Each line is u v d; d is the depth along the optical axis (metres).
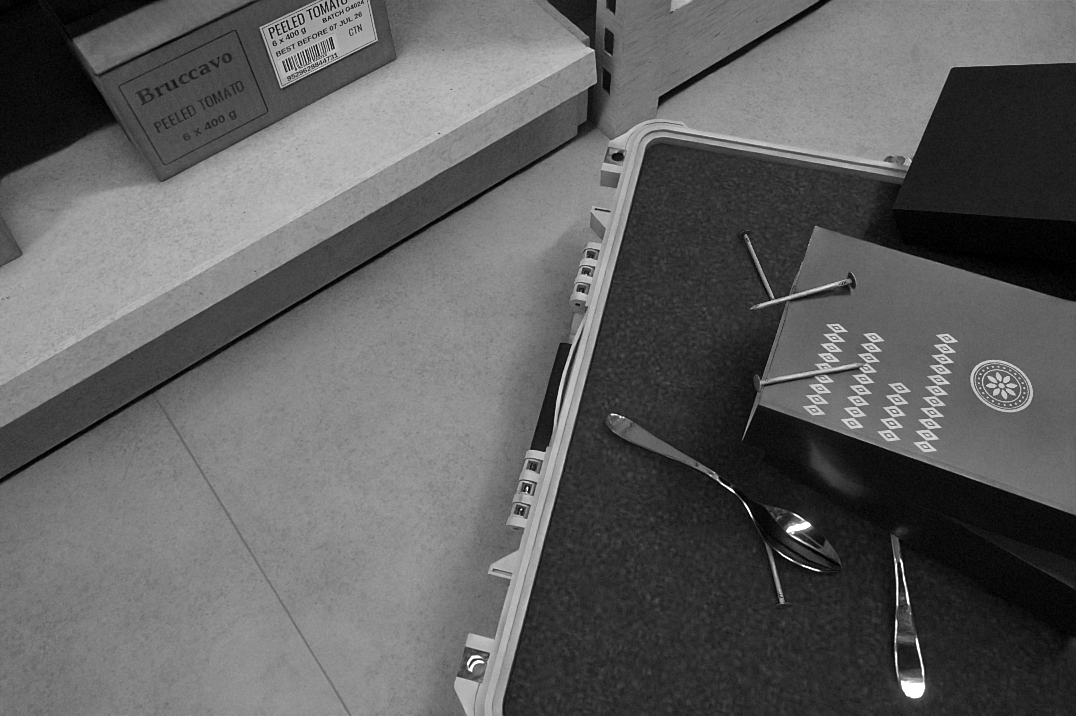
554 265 0.871
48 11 0.688
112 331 0.684
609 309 0.663
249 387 0.810
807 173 0.725
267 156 0.764
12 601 0.717
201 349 0.802
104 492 0.762
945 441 0.480
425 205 0.859
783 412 0.489
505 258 0.876
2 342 0.675
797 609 0.550
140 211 0.736
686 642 0.542
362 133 0.775
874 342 0.515
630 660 0.537
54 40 0.843
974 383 0.499
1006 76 0.658
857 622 0.545
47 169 0.762
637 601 0.555
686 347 0.645
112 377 0.755
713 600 0.554
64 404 0.741
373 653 0.690
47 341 0.675
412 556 0.728
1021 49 1.006
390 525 0.742
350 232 0.817
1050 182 0.595
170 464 0.774
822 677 0.530
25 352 0.670
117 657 0.693
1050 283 0.666
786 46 1.017
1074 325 0.517
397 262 0.876
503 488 0.756
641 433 0.606
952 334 0.517
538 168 0.933
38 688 0.683
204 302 0.721
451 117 0.782
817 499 0.586
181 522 0.747
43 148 0.774
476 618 0.702
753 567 0.564
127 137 0.776
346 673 0.683
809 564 0.555
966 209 0.619
